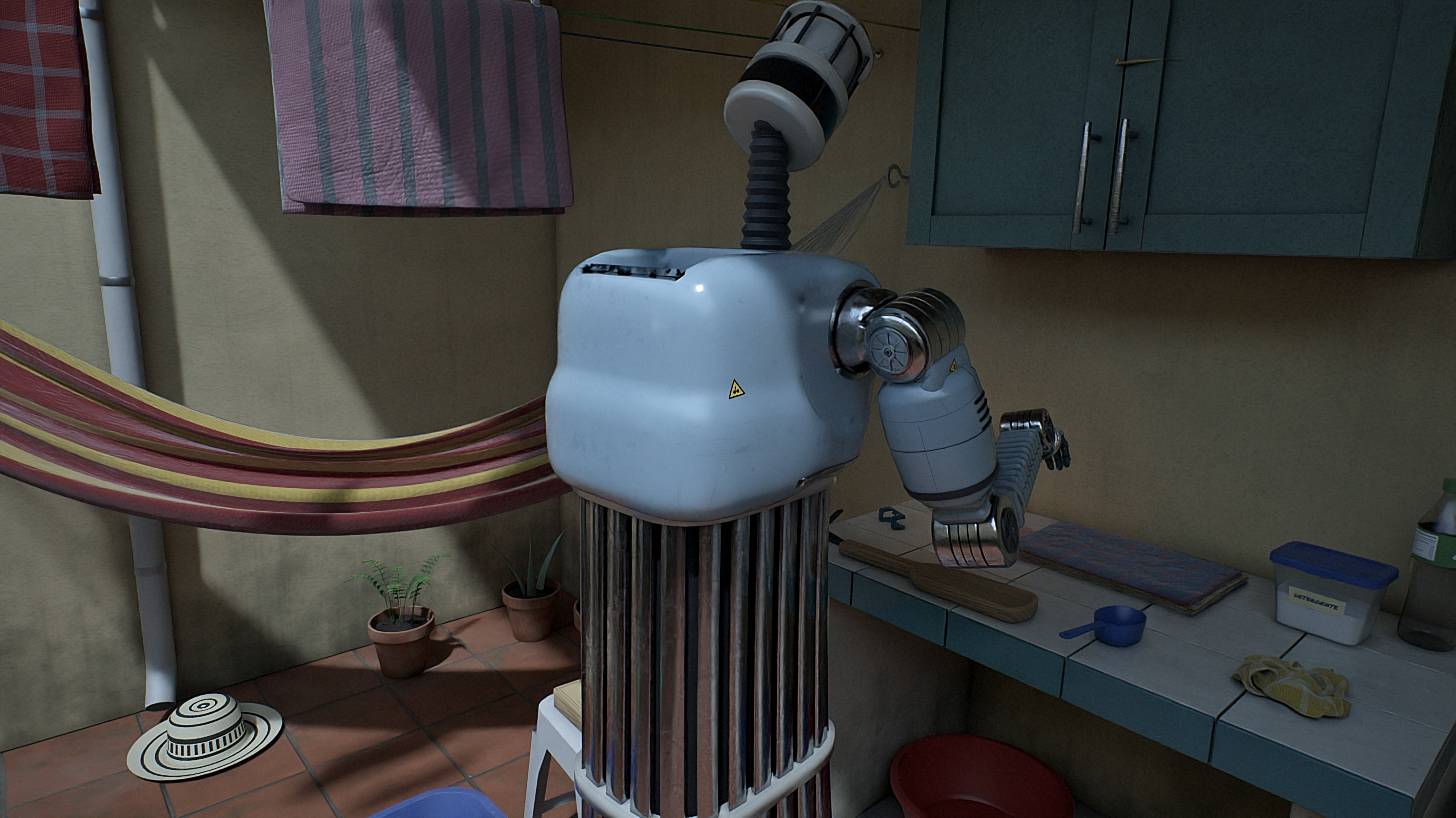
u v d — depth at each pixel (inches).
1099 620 47.19
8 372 71.28
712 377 34.52
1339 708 40.57
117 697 95.64
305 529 70.51
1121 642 46.82
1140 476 63.29
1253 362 56.83
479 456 74.50
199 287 94.39
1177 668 44.93
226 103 93.30
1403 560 51.96
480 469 73.87
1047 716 71.36
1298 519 55.89
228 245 95.58
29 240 84.28
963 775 69.78
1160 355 61.25
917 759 68.61
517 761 89.71
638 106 104.51
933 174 61.45
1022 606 49.69
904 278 77.36
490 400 119.94
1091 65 52.16
